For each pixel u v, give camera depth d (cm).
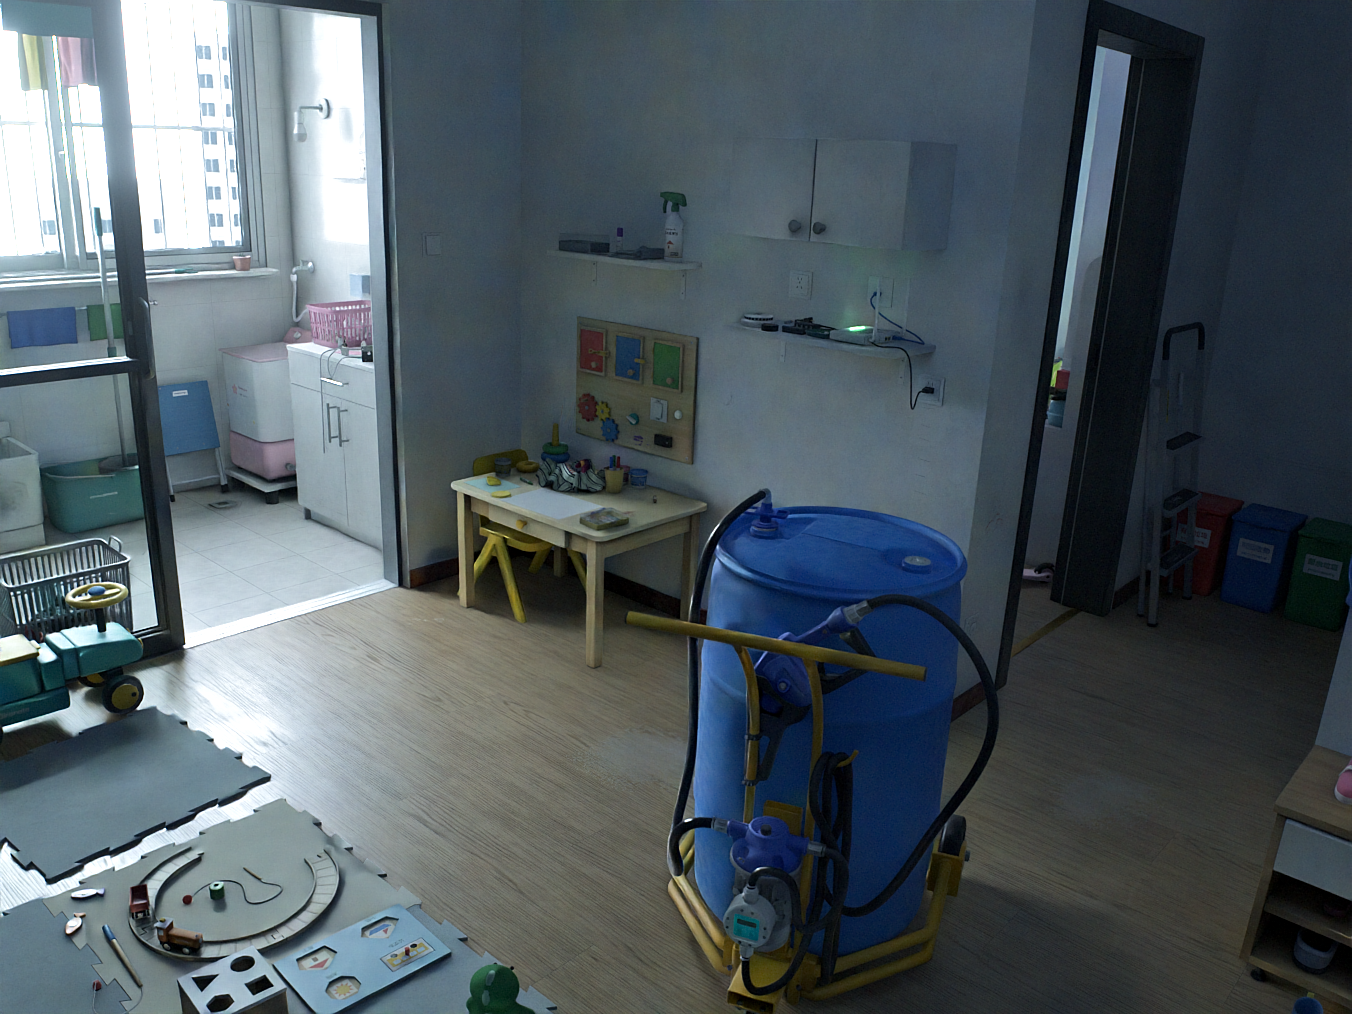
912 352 303.4
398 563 422.5
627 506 376.5
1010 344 307.3
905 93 302.1
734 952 214.9
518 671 359.9
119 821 268.8
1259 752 325.9
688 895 233.2
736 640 176.8
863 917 217.7
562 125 395.5
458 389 418.9
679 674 362.5
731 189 320.3
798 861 195.1
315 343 474.3
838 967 213.8
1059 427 457.5
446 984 221.1
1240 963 236.2
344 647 371.6
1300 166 416.2
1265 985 229.6
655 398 389.6
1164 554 424.7
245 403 509.1
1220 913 252.6
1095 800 297.9
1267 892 223.9
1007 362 308.6
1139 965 235.0
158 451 343.5
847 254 325.9
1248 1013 221.5
